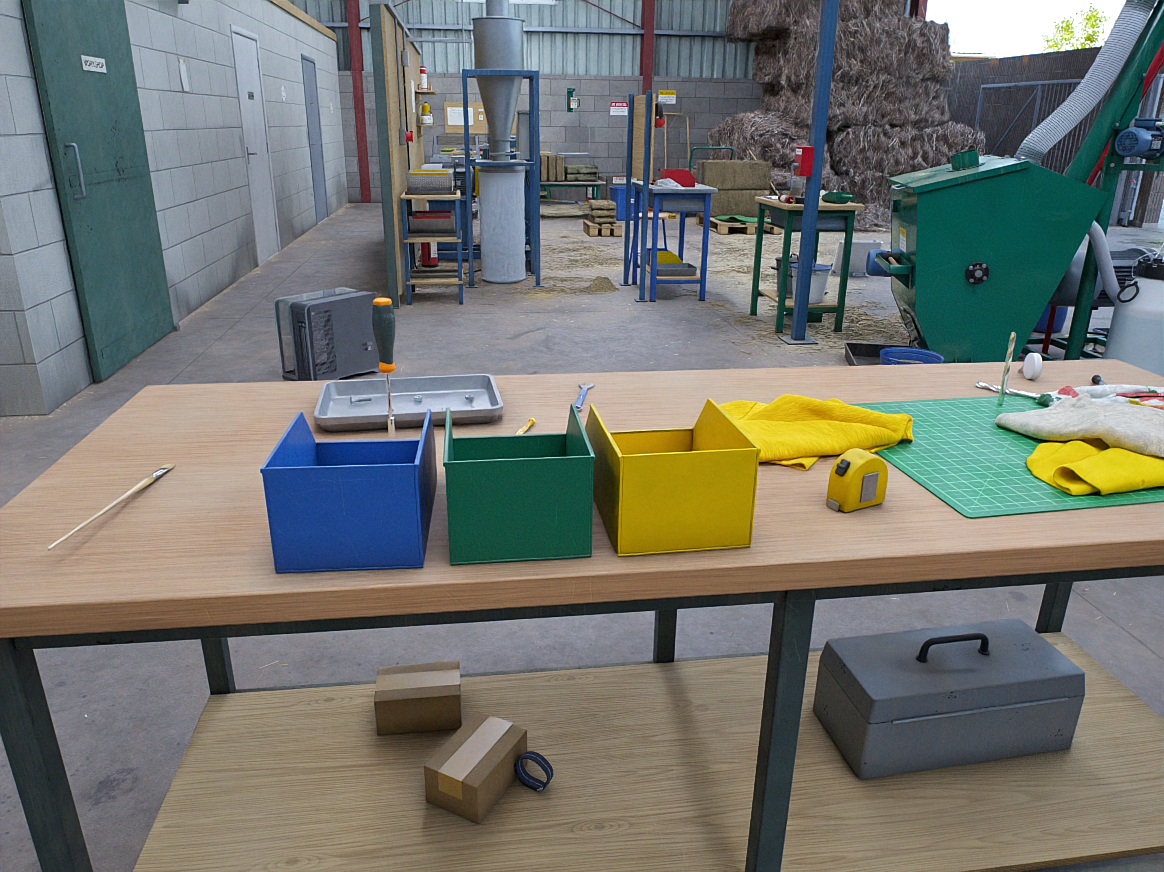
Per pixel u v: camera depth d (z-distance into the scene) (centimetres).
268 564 92.9
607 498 99.8
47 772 97.6
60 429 373.7
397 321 581.5
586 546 94.7
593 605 99.8
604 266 812.9
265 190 834.8
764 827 115.5
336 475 87.8
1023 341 429.9
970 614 239.8
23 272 373.7
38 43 381.1
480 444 113.9
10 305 372.1
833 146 1206.0
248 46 784.5
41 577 89.5
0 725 94.3
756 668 179.5
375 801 143.0
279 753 153.5
